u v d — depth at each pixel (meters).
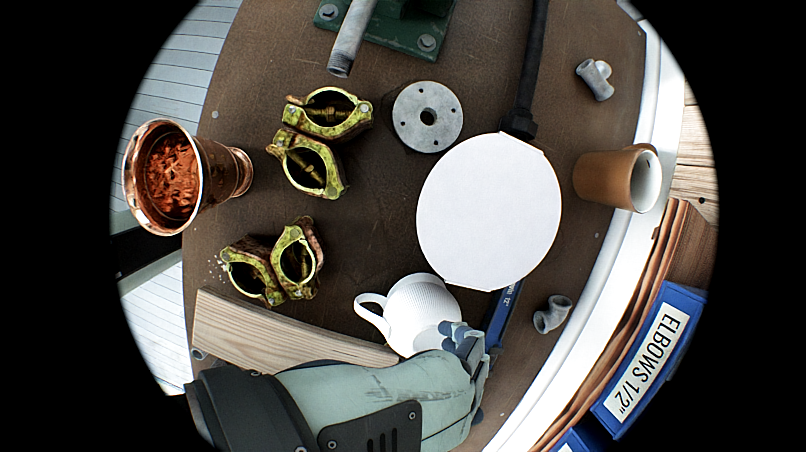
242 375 0.056
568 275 0.346
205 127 0.221
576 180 0.300
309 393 0.066
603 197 0.263
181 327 1.096
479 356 0.120
